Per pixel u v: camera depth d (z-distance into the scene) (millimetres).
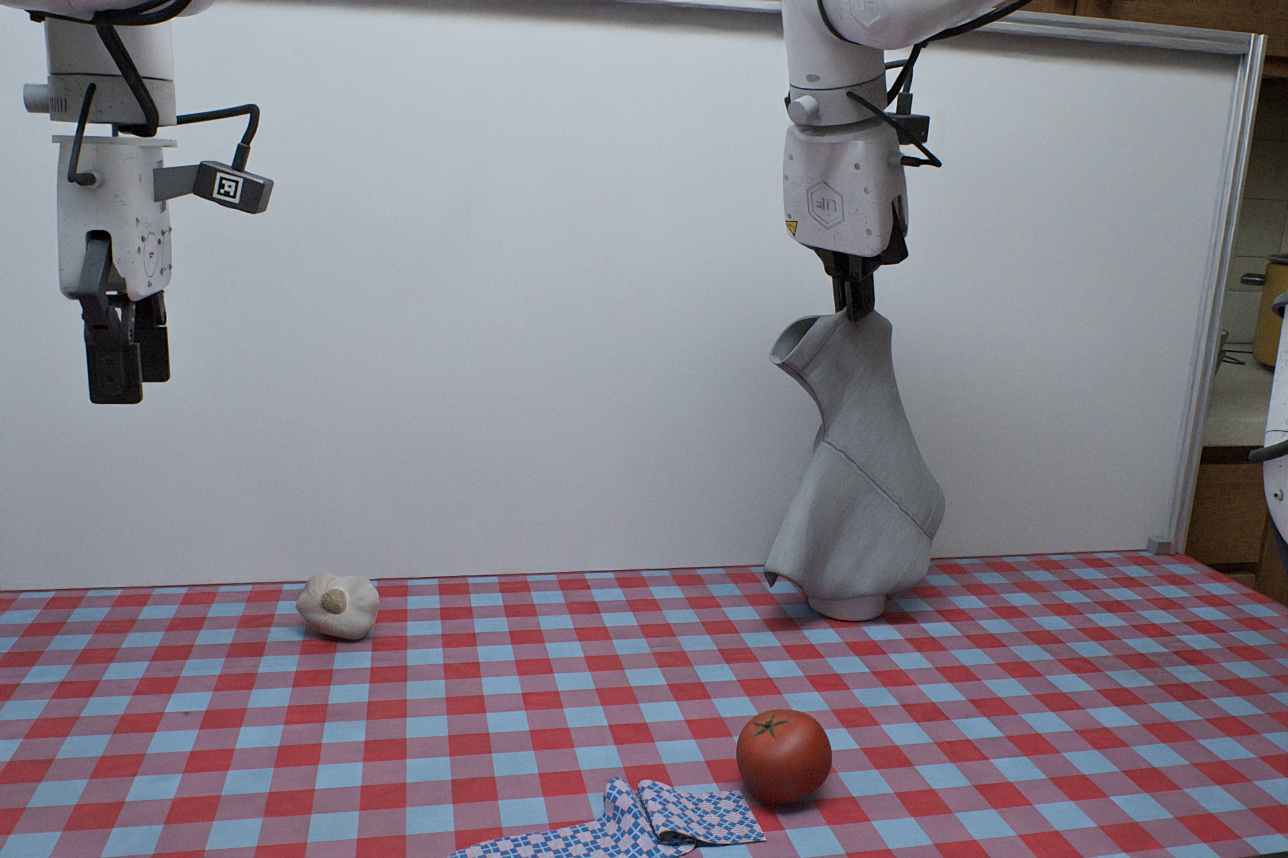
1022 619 1043
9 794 686
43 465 982
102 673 853
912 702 867
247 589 1035
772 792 697
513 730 798
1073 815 717
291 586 1047
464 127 989
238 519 1032
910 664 936
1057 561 1211
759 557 1158
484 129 993
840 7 751
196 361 989
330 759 747
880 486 978
